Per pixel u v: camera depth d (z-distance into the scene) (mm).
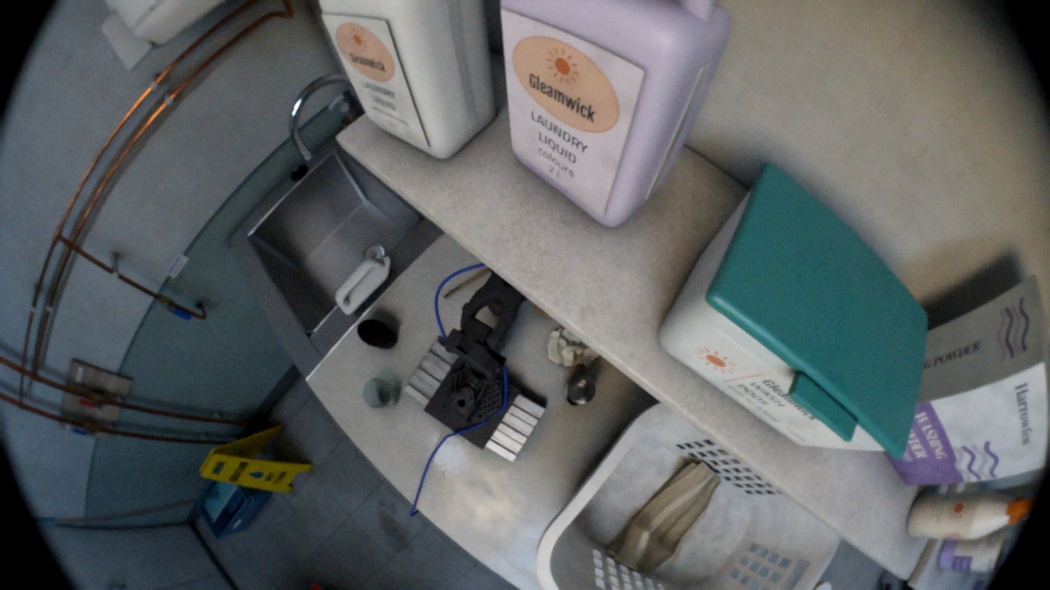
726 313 145
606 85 163
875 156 173
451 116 275
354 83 272
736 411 229
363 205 1163
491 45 406
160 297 591
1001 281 84
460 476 594
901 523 148
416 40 192
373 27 182
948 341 129
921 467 141
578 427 630
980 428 67
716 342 176
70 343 308
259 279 763
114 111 277
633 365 247
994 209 76
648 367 246
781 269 148
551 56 174
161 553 617
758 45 193
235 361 1093
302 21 600
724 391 227
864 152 181
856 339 131
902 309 136
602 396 652
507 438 588
